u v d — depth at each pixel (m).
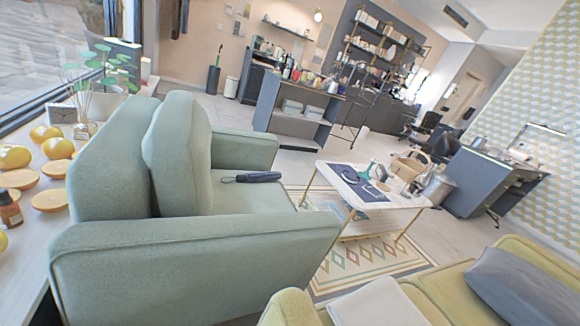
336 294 1.054
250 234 0.497
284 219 0.559
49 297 0.463
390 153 3.961
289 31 3.608
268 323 0.379
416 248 1.599
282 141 2.452
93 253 0.363
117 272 0.392
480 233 2.176
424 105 5.698
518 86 2.791
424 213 2.178
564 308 0.621
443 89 5.316
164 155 0.426
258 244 0.506
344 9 3.897
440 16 4.091
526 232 2.600
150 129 0.519
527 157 2.504
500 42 4.424
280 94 2.352
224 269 0.497
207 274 0.489
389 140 5.053
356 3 3.918
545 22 3.621
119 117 0.545
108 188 0.385
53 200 0.510
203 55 3.484
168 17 3.068
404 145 5.090
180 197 0.478
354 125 5.015
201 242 0.446
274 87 2.131
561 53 2.495
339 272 1.179
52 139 0.649
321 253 0.659
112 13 1.592
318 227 0.593
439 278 0.806
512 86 2.842
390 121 5.342
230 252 0.475
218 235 0.464
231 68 3.747
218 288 0.549
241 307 0.649
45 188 0.571
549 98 2.546
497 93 2.971
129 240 0.387
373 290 0.618
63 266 0.350
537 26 3.826
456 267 0.903
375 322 0.541
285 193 1.020
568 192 2.364
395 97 5.166
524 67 2.757
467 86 5.657
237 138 0.994
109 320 0.441
